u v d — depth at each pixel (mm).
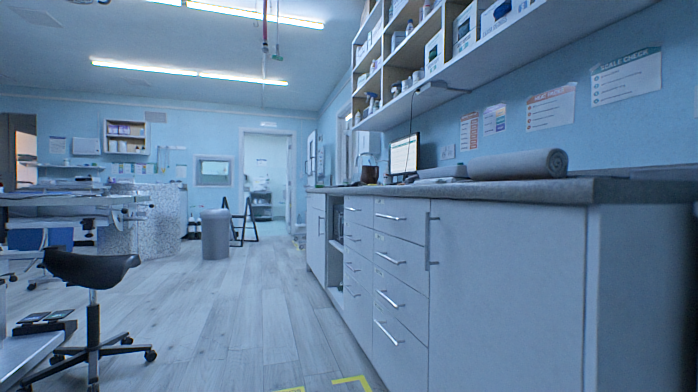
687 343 518
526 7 972
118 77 4336
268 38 3183
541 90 1245
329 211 2365
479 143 1595
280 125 5878
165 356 1607
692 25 814
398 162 2250
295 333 1874
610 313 463
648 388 492
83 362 1548
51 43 3347
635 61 934
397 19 1883
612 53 996
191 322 2020
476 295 709
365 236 1457
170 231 4011
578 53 1102
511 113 1393
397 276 1117
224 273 3211
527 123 1308
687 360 519
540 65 1250
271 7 2622
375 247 1330
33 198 1240
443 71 1394
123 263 1426
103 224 1329
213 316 2117
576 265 486
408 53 1871
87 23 2934
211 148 5537
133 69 4042
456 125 1782
